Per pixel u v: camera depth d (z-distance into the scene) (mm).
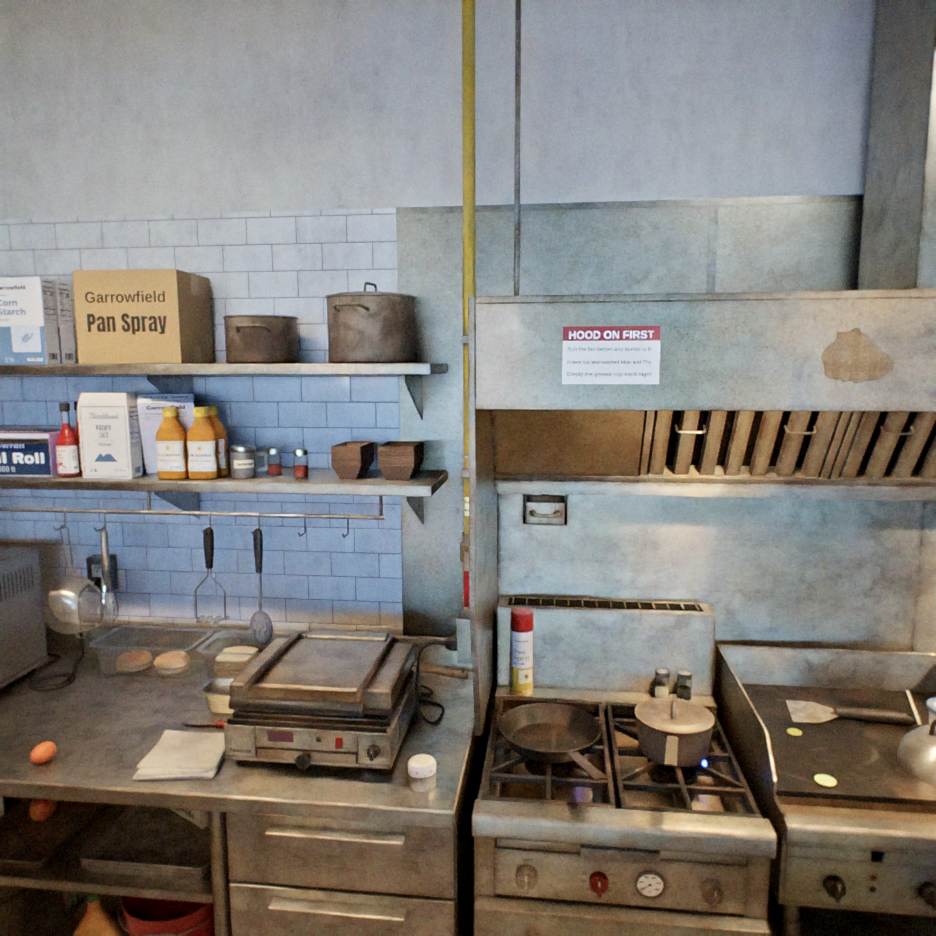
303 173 2199
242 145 2209
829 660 2098
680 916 1542
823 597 2169
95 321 2046
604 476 2069
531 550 2253
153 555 2427
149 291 2025
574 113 2086
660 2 2021
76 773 1706
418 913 1621
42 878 1850
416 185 2165
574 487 2084
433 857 1598
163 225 2271
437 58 2110
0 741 1852
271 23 2151
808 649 2101
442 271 2191
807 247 2062
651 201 2093
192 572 2420
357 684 1716
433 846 1594
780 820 1518
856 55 1982
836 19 1976
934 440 1899
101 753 1794
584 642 2121
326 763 1697
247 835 1645
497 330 1584
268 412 2314
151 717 1975
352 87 2148
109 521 2429
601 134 2086
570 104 2084
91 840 1997
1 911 2167
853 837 1461
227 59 2180
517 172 1568
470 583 1669
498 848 1583
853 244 2047
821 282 2071
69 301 2175
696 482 2049
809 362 1518
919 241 1664
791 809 1586
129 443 2089
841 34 1979
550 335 1573
